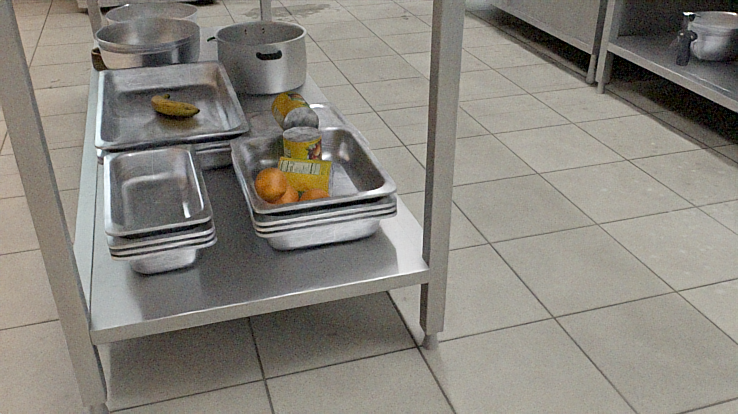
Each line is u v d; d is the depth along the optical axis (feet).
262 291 3.885
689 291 4.989
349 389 4.141
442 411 3.989
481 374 4.251
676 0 8.452
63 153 7.018
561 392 4.118
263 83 6.506
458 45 3.478
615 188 6.360
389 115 7.902
